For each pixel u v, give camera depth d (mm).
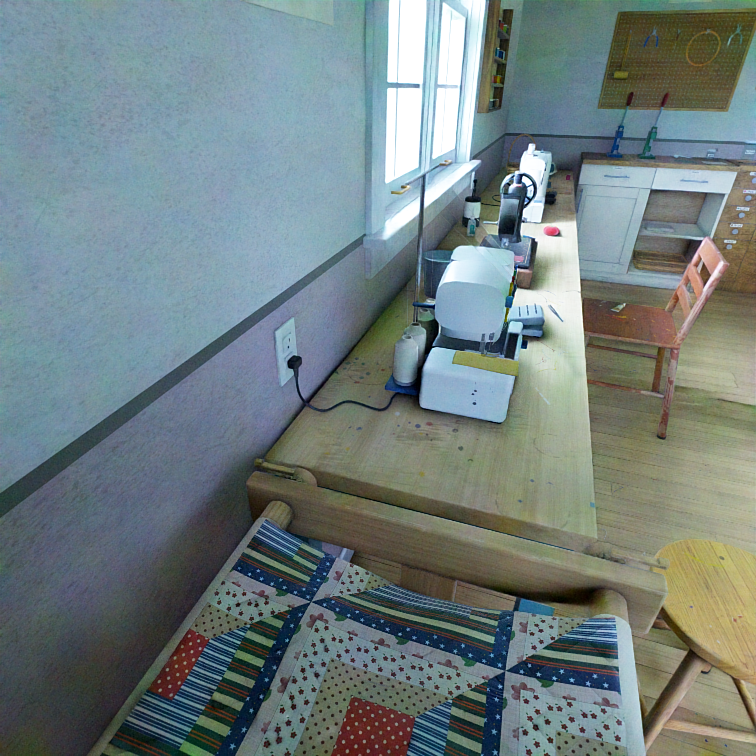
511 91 3868
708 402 2429
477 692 491
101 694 604
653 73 3519
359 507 667
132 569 617
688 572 1027
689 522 1752
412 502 807
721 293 3740
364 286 1286
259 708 473
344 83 955
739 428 2244
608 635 527
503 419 944
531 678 498
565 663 507
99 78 455
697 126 3605
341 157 1003
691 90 3498
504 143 4062
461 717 471
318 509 685
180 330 624
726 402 2431
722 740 1165
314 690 492
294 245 876
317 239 963
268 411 893
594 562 594
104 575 573
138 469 596
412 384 1007
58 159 431
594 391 2505
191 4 546
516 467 854
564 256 1934
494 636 540
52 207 433
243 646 524
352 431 938
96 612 571
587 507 774
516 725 462
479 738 455
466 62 2198
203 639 522
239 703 475
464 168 2247
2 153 386
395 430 942
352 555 1613
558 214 2580
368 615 567
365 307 1325
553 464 862
